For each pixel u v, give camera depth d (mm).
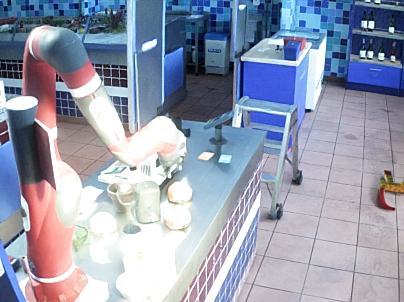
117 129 1286
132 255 1411
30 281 1298
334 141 4690
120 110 4816
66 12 7114
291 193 3703
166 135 1380
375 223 3286
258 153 2485
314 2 6384
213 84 6522
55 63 1110
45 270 1228
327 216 3385
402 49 6147
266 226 3270
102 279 1420
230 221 2101
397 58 6297
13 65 5049
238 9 4074
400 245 3023
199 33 7173
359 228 3230
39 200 1162
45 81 1261
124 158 1347
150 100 2631
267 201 3588
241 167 2157
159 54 2625
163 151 1447
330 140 4713
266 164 4185
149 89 2589
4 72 5138
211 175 2082
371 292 2597
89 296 1225
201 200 1881
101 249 1546
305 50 4639
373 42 6324
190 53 7219
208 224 1721
